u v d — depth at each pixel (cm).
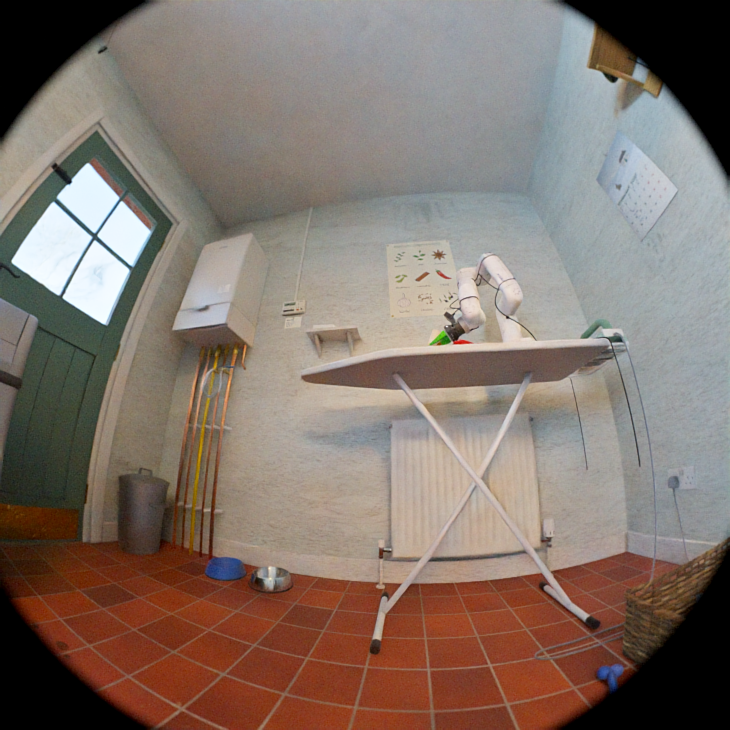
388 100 123.2
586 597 56.2
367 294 157.8
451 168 164.1
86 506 87.9
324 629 61.8
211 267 151.7
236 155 154.6
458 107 122.3
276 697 31.6
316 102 124.8
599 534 86.5
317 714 28.1
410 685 36.7
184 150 143.9
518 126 125.7
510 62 89.1
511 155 146.4
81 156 79.0
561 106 96.2
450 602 76.2
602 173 86.9
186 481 124.6
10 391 38.4
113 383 114.7
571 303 131.7
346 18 78.2
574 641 37.3
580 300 129.4
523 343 74.2
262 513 120.4
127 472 116.0
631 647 23.7
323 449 127.9
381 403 131.5
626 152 66.9
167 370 154.1
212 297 140.7
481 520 97.2
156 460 137.8
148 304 137.5
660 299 71.2
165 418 149.4
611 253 96.9
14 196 51.1
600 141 80.0
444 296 147.8
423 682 37.2
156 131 122.8
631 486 86.2
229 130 136.4
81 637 28.2
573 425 108.6
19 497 56.7
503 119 123.8
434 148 151.2
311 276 171.6
